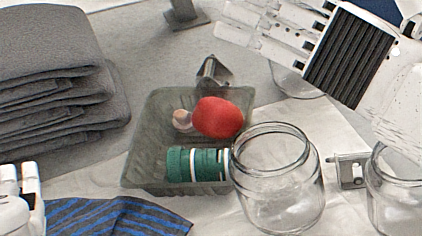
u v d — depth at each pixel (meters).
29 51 0.738
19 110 0.759
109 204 0.709
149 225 0.721
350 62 0.494
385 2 1.446
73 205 0.719
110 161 0.807
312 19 0.511
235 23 1.012
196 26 1.004
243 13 0.509
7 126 0.759
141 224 0.720
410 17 0.472
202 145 0.828
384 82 0.484
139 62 0.943
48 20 0.785
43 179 0.786
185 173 0.734
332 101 0.890
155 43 0.974
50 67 0.730
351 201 0.768
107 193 0.772
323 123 0.859
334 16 0.494
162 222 0.724
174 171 0.727
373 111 0.492
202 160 0.739
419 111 0.426
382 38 0.478
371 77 0.487
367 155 0.769
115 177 0.789
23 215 0.446
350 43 0.490
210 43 0.976
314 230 0.738
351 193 0.777
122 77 0.919
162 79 0.917
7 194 0.473
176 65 0.939
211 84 0.873
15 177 0.656
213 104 0.791
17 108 0.751
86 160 0.808
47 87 0.738
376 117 0.450
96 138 0.827
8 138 0.775
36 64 0.725
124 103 0.852
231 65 0.941
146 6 1.041
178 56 0.954
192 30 0.998
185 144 0.828
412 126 0.430
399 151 0.438
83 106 0.815
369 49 0.483
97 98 0.797
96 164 0.803
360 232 0.737
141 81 0.914
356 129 0.853
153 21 1.013
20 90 0.730
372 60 0.483
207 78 0.863
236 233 0.734
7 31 0.764
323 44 0.501
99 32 0.991
